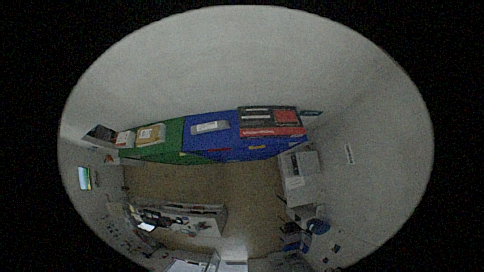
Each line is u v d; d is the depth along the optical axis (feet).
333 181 3.938
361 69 0.811
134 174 7.629
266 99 2.461
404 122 0.686
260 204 7.249
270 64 1.291
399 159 0.974
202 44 0.708
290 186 5.255
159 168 7.953
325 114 3.349
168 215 4.128
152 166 7.980
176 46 0.604
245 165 8.172
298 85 1.874
